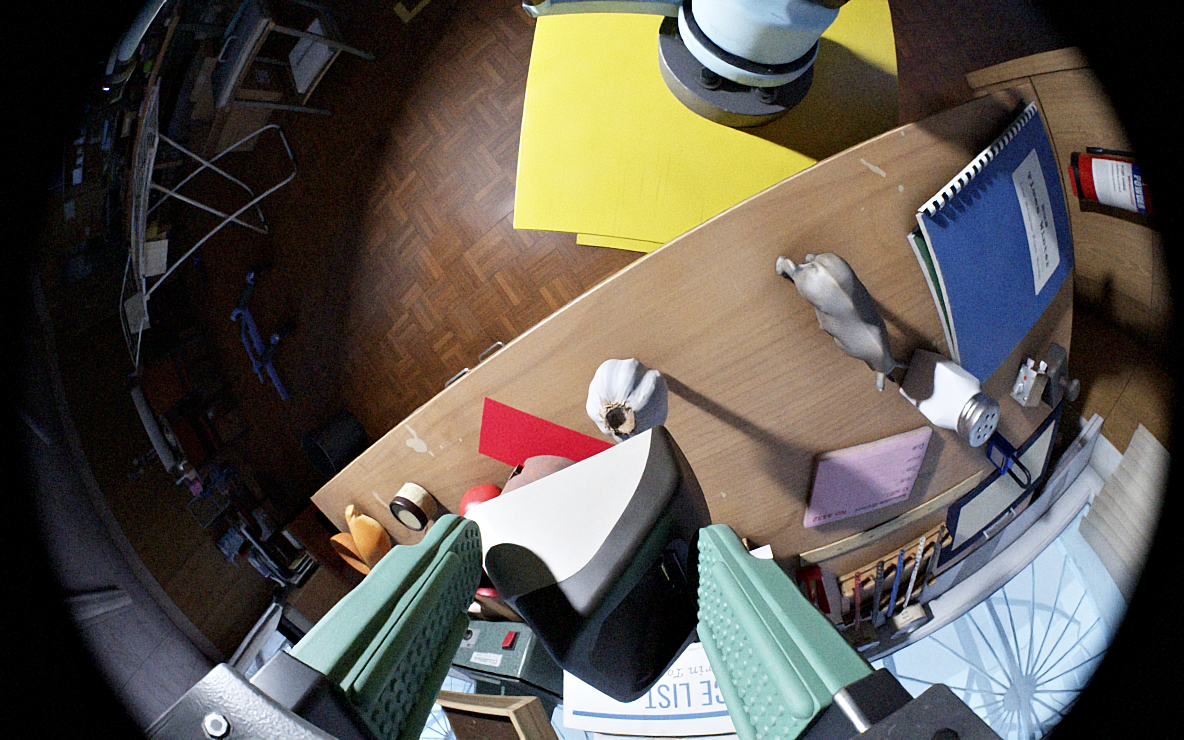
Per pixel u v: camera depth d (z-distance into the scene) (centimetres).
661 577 11.5
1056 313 11.7
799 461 26.9
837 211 17.7
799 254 19.8
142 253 32.4
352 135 82.4
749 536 32.2
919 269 17.5
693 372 25.2
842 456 24.8
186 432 123.1
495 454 32.8
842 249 18.8
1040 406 16.5
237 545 239.3
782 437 26.2
